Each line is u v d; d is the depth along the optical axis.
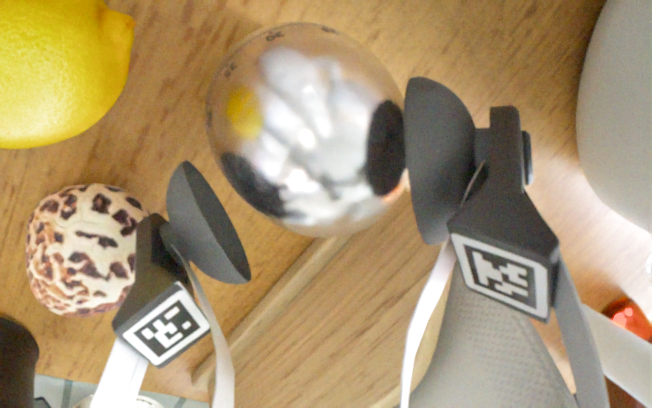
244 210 0.173
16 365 0.221
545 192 0.136
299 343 0.181
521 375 0.092
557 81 0.098
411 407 0.131
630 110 0.070
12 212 0.183
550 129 0.114
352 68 0.078
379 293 0.141
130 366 0.108
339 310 0.161
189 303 0.102
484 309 0.110
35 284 0.155
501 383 0.098
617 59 0.067
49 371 0.275
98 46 0.093
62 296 0.153
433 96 0.064
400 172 0.081
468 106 0.119
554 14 0.080
